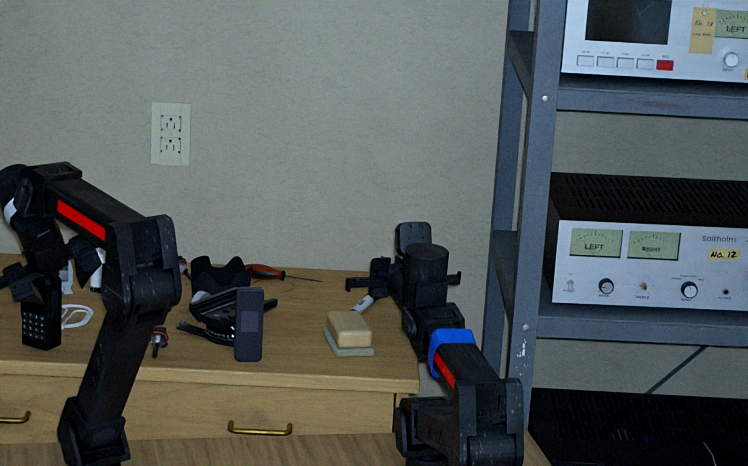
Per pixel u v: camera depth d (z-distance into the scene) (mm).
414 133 3097
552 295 2729
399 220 3144
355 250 3159
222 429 2695
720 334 2713
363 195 3129
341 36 3045
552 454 2838
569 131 3100
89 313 2851
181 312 2888
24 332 2693
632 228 2699
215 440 2607
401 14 3035
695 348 3223
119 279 2167
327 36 3045
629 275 2721
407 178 3121
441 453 2313
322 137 3097
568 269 2715
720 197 2883
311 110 3083
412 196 3131
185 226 3142
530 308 2694
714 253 2714
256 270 3057
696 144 3110
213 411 2686
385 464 2560
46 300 2658
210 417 2689
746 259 2719
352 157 3109
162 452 2556
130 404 2681
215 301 2790
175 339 2768
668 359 3228
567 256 2709
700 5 2611
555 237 2752
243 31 3041
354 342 2734
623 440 2909
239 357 2686
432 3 3031
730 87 2663
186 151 3096
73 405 2335
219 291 2889
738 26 2634
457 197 3133
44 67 3054
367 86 3072
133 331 2222
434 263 2422
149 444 2580
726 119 3097
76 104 3074
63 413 2359
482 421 2210
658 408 3051
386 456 2587
